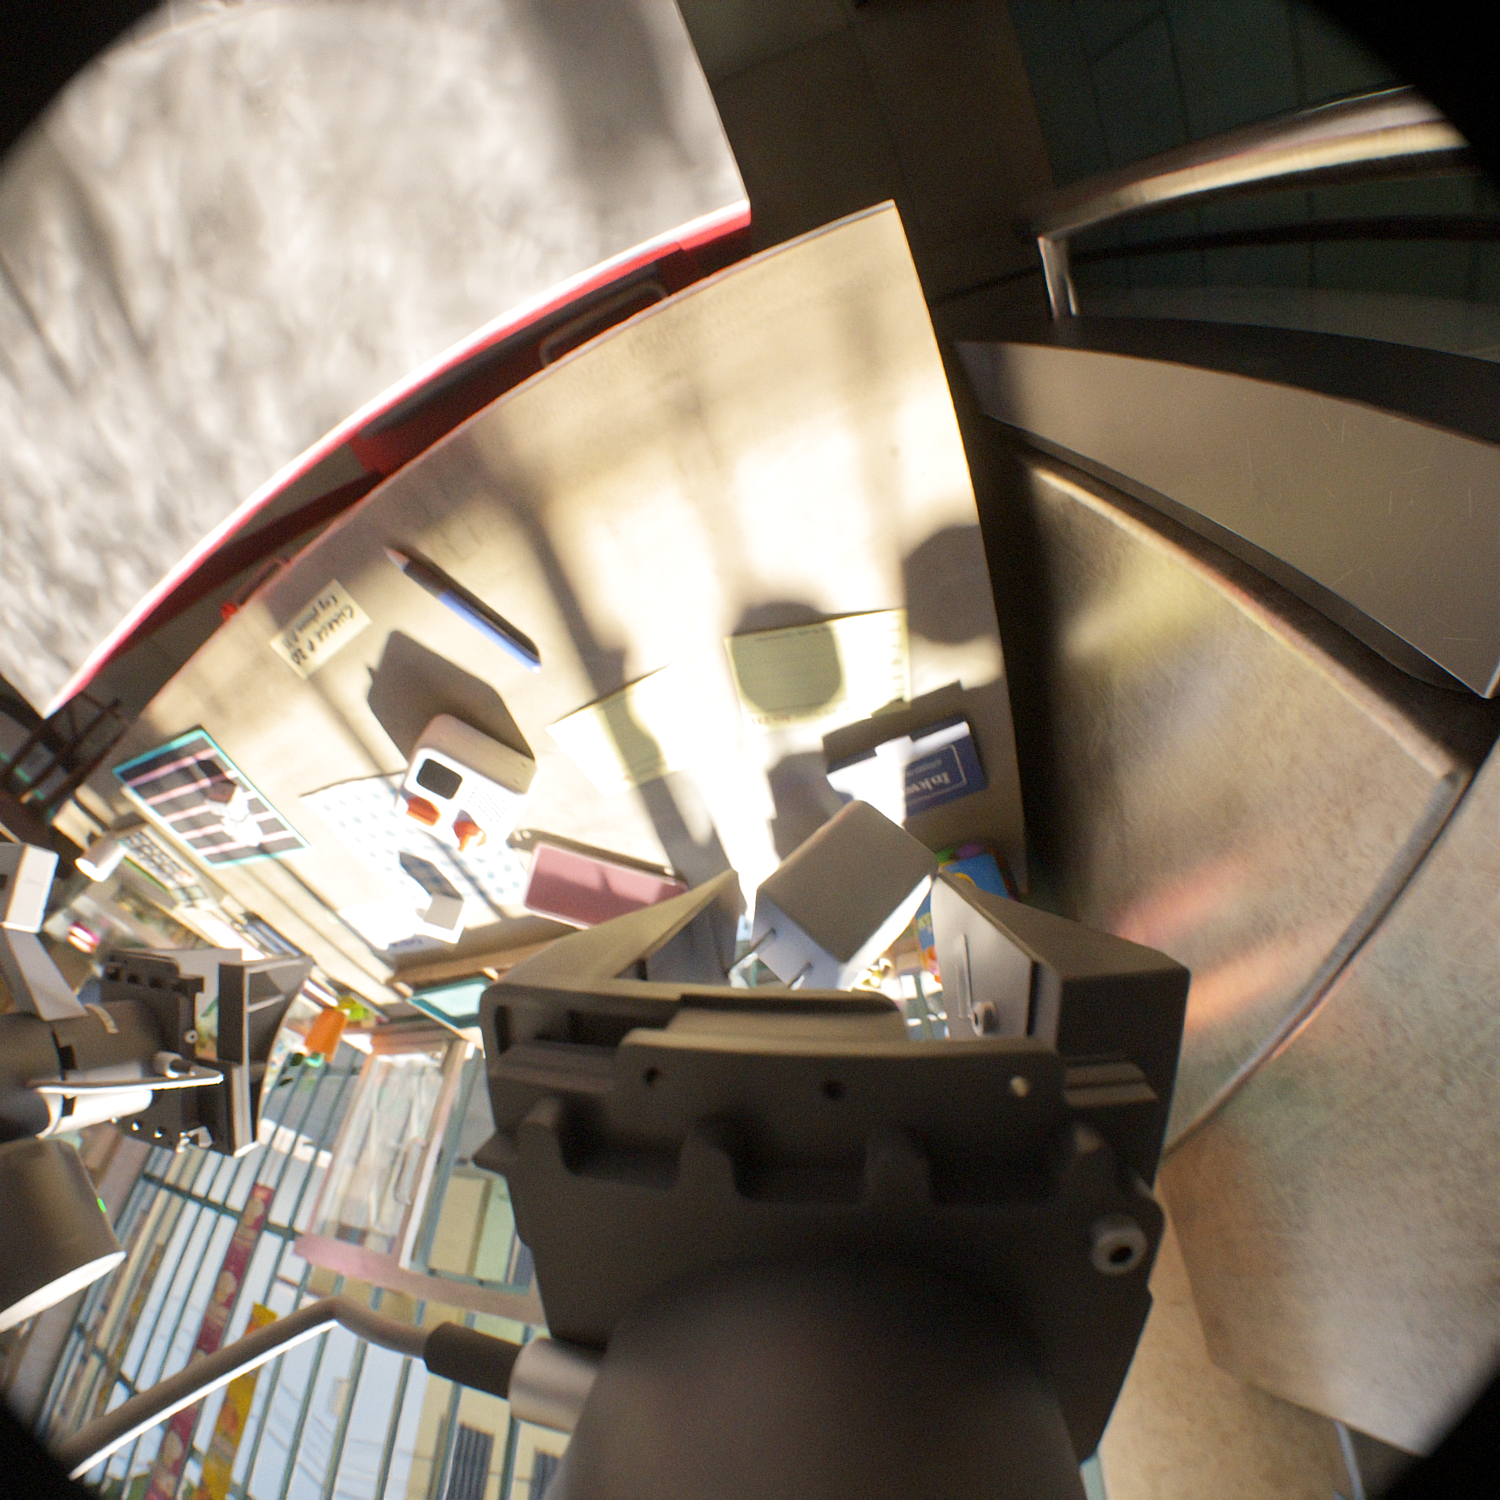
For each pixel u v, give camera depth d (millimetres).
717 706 421
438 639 383
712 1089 57
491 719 432
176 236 172
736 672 400
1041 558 302
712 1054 57
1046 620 333
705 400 280
